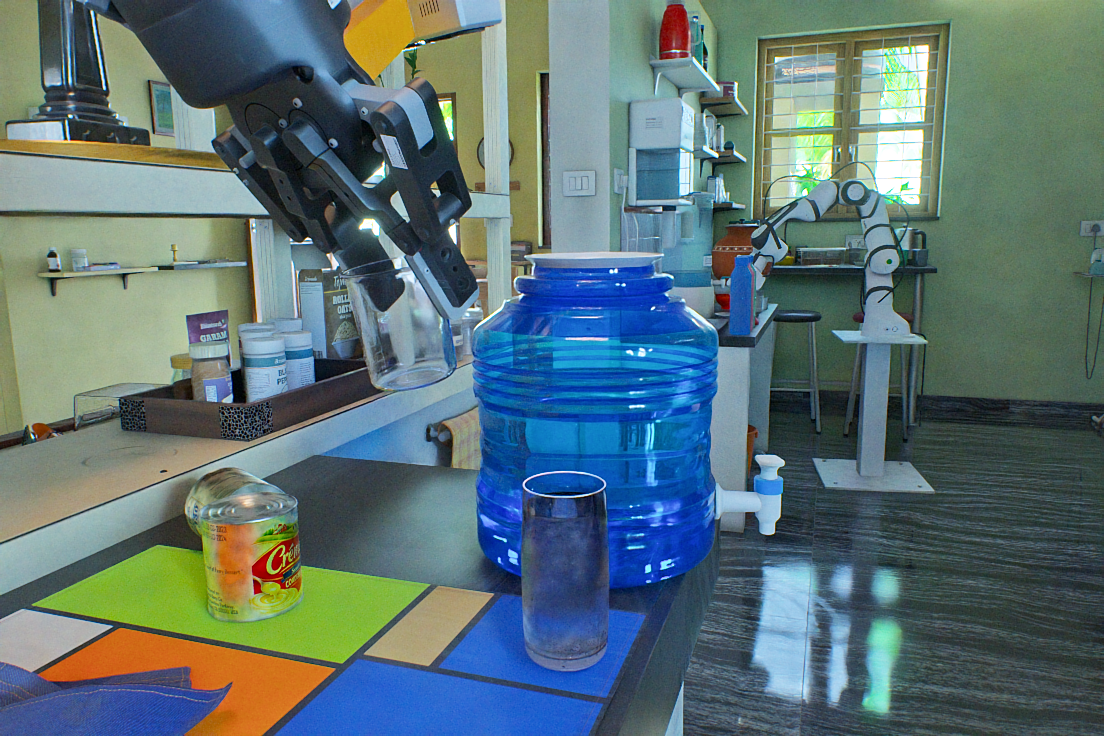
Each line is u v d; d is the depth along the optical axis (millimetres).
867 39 4978
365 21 337
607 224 2891
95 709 495
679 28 3331
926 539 2995
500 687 589
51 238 4132
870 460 3691
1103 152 4580
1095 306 4717
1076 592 2552
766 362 4106
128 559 830
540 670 611
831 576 2693
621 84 2958
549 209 5803
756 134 5260
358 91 305
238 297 5452
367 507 980
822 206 3530
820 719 1917
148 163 897
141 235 4667
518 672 609
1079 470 3793
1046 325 4815
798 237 5190
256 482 811
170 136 4831
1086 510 3270
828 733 1864
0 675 555
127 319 4600
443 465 1713
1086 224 4657
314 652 642
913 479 3655
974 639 2274
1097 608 2445
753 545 2962
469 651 640
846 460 3962
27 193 763
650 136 3055
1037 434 4440
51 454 1048
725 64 5161
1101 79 4527
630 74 3077
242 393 1387
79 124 918
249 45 284
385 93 299
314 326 1582
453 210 328
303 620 695
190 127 1305
